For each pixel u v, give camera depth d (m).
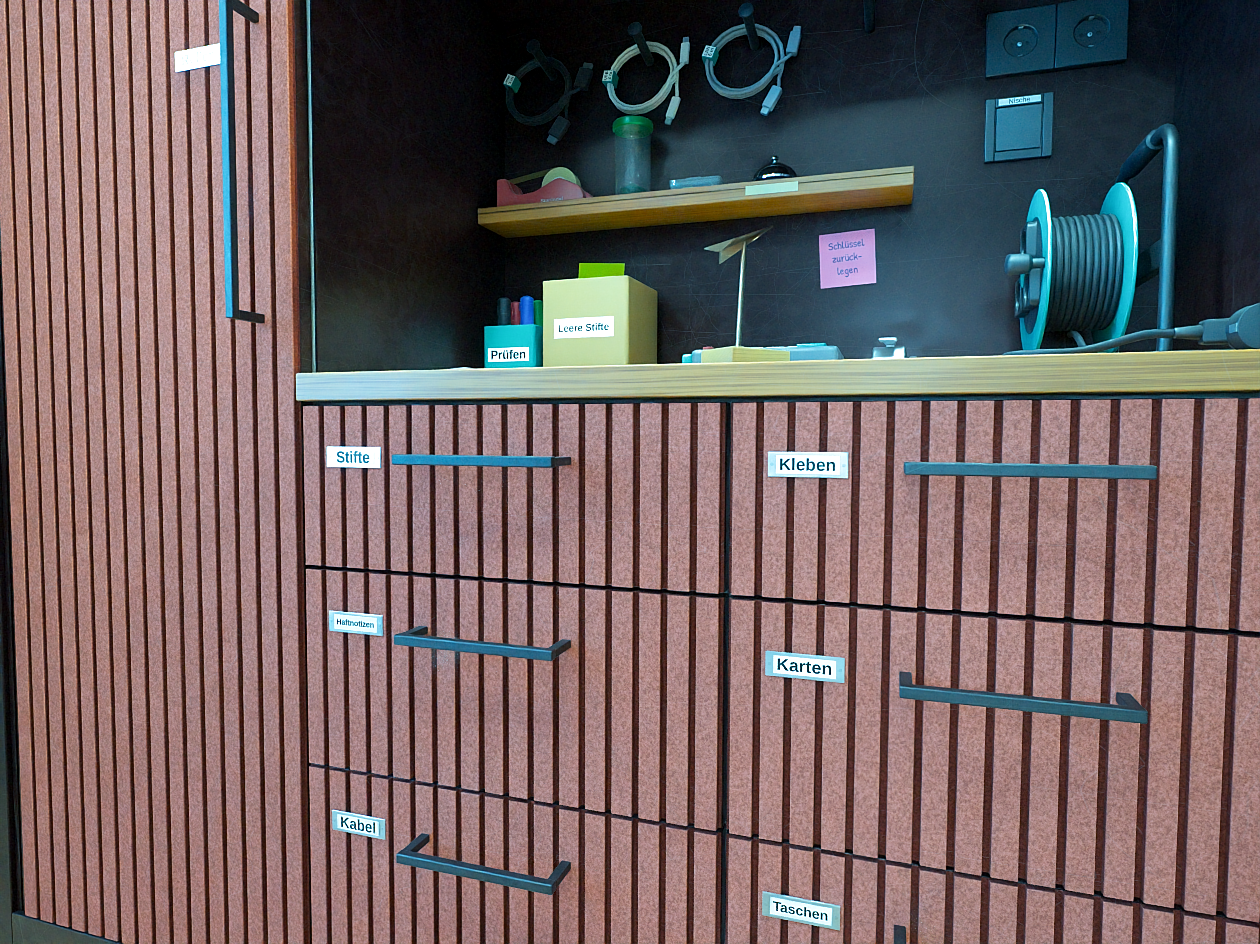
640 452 0.717
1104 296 0.854
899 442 0.645
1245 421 0.572
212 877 0.906
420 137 1.035
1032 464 0.574
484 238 1.202
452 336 1.120
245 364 0.856
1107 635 0.609
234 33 0.840
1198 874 0.591
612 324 1.053
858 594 0.661
